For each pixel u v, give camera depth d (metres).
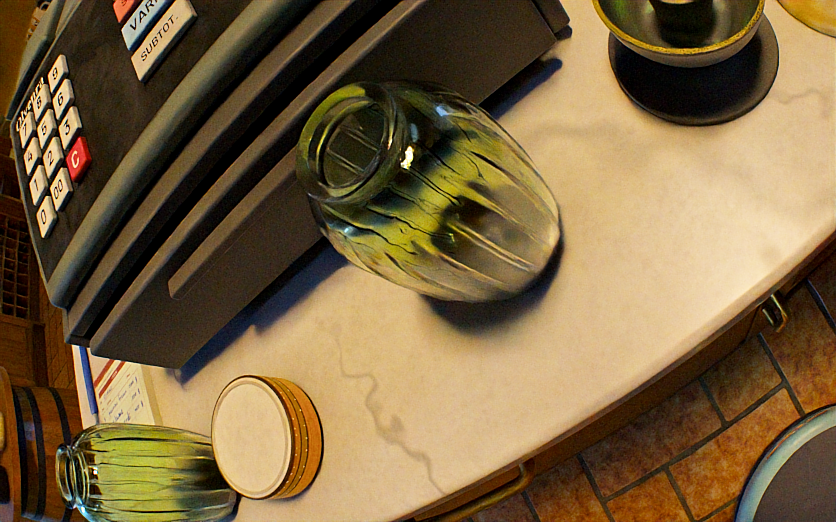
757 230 0.196
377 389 0.281
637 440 1.011
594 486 1.034
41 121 0.281
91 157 0.259
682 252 0.213
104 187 0.253
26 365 2.666
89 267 0.277
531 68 0.277
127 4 0.242
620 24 0.212
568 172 0.252
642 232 0.226
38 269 3.319
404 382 0.273
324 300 0.316
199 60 0.223
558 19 0.256
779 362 0.882
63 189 0.264
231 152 0.333
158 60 0.231
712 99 0.213
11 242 3.216
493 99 0.286
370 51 0.212
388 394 0.277
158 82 0.234
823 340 0.834
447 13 0.210
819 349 0.835
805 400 0.827
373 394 0.282
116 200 0.251
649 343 0.212
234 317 0.359
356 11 0.209
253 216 0.245
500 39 0.234
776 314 0.909
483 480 0.256
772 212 0.193
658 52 0.185
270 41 0.221
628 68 0.241
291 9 0.211
